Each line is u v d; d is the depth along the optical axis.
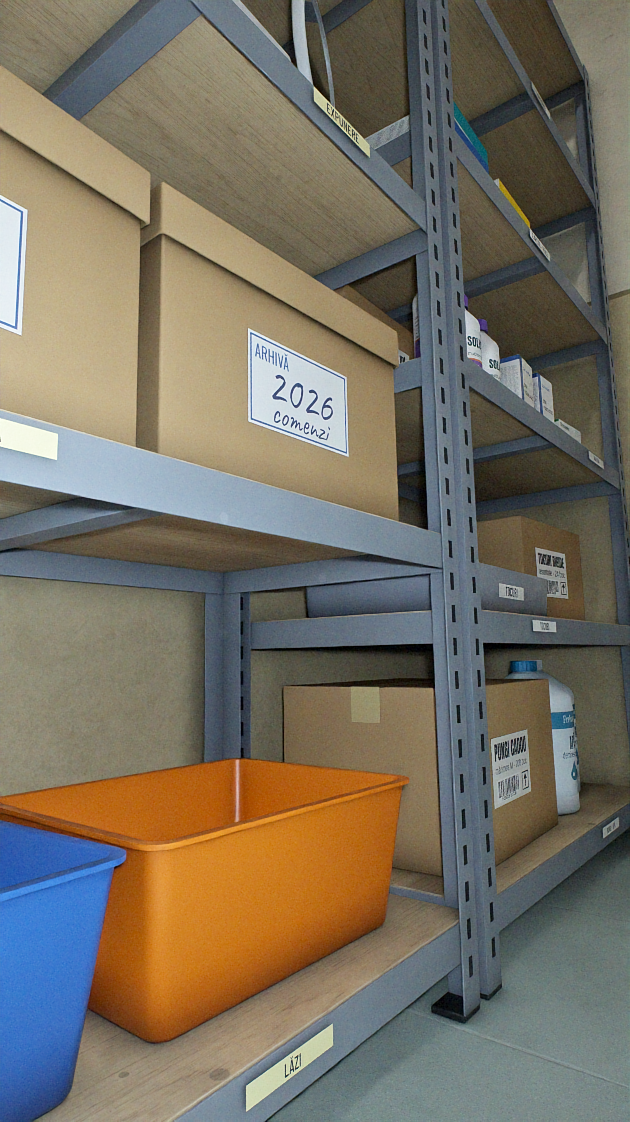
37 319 0.457
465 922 0.733
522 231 1.148
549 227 1.694
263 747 1.123
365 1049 0.668
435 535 0.780
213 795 0.868
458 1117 0.567
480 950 0.768
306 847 0.617
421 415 1.104
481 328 1.183
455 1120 0.563
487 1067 0.635
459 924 0.727
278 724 1.158
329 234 0.903
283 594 1.204
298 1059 0.508
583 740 1.547
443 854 0.784
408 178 1.043
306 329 0.695
